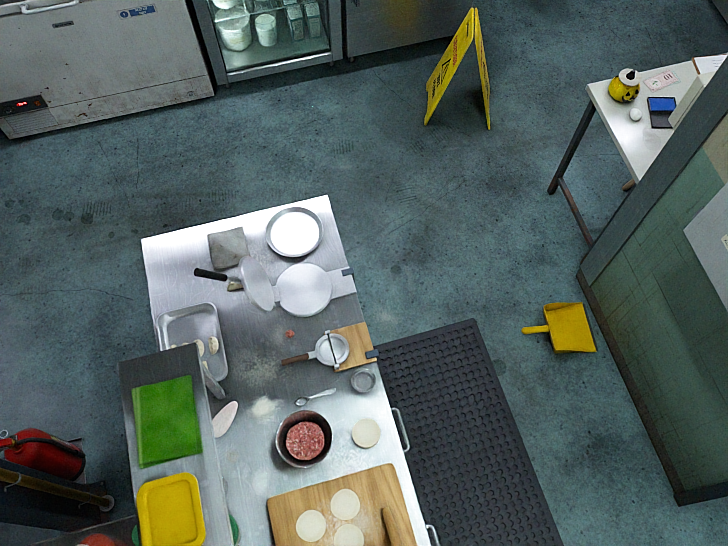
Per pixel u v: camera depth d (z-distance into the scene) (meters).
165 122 3.555
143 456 1.523
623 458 2.808
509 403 2.908
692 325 2.325
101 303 3.107
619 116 2.609
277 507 1.891
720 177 1.991
